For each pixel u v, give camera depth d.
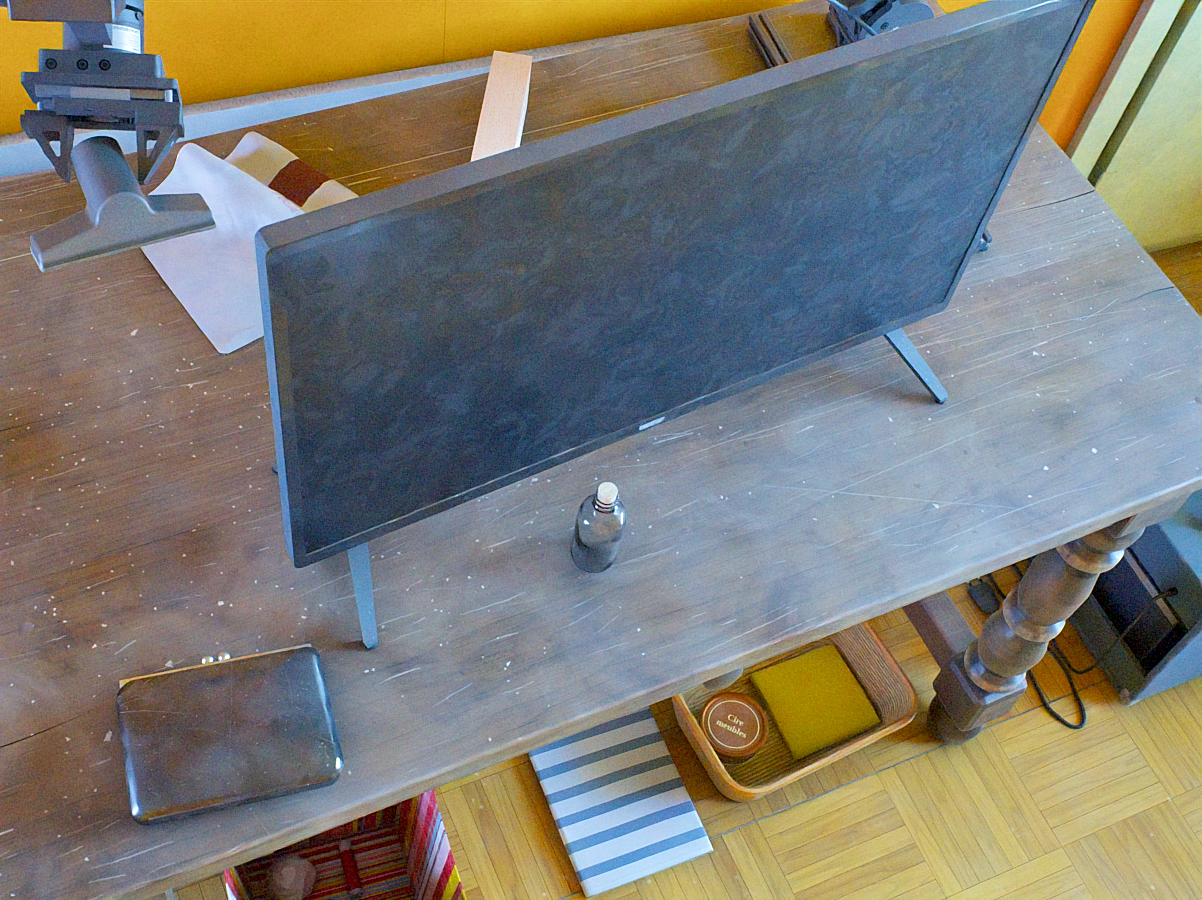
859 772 1.998
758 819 1.946
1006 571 2.204
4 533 1.204
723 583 1.255
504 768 1.943
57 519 1.217
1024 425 1.387
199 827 1.089
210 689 1.116
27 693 1.131
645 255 1.063
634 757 1.958
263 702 1.114
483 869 1.866
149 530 1.221
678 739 1.994
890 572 1.280
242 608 1.191
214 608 1.188
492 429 1.146
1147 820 2.007
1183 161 2.349
